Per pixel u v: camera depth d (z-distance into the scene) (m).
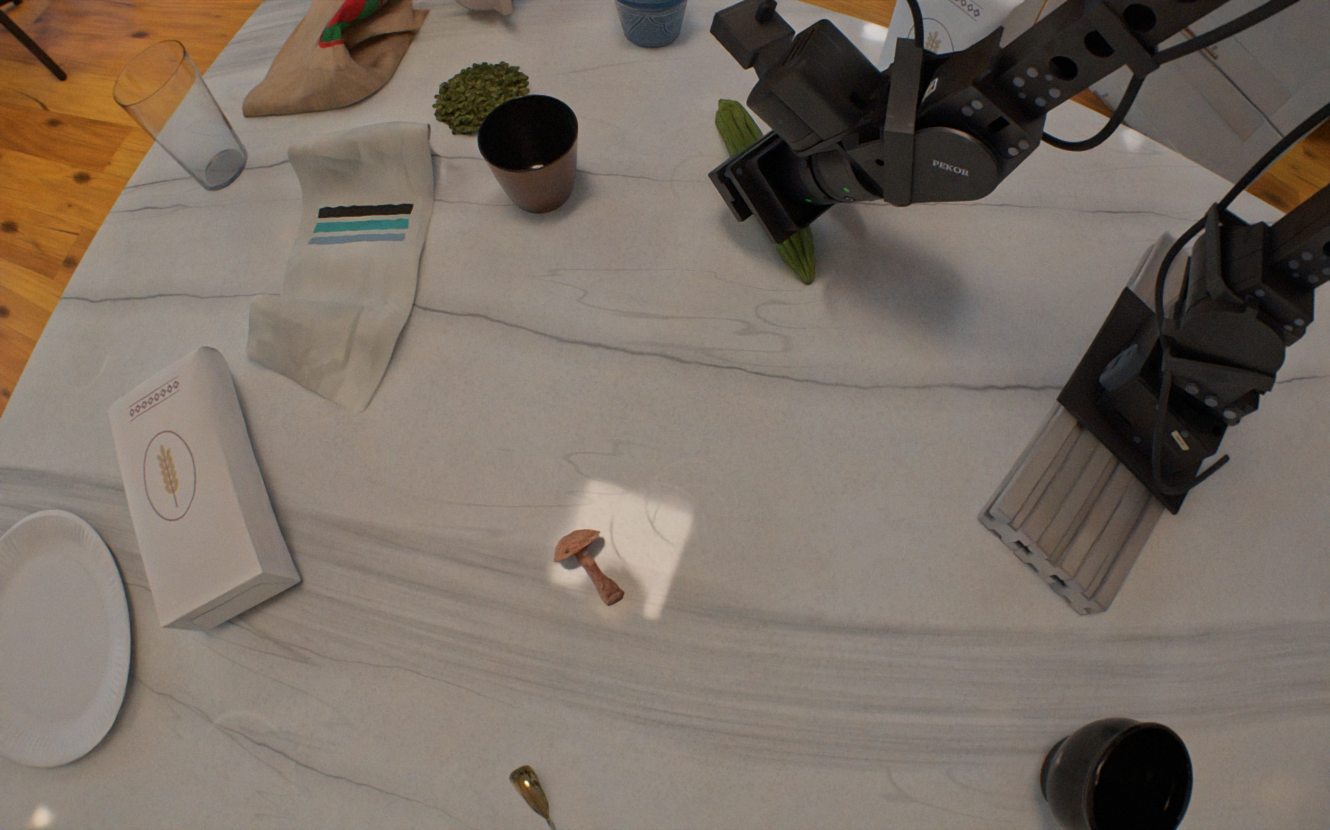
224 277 0.595
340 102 0.639
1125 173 0.625
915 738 0.478
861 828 0.459
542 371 0.563
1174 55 0.242
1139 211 0.611
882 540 0.521
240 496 0.471
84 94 1.813
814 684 0.492
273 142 0.641
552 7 0.685
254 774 0.469
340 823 0.460
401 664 0.497
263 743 0.476
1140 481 0.489
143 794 0.458
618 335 0.571
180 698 0.484
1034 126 0.334
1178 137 1.542
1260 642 0.485
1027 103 0.329
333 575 0.516
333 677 0.493
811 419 0.549
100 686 0.483
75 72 1.853
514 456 0.543
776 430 0.547
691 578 0.515
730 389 0.557
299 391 0.560
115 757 0.466
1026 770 0.466
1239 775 0.452
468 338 0.572
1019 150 0.344
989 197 0.611
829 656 0.497
